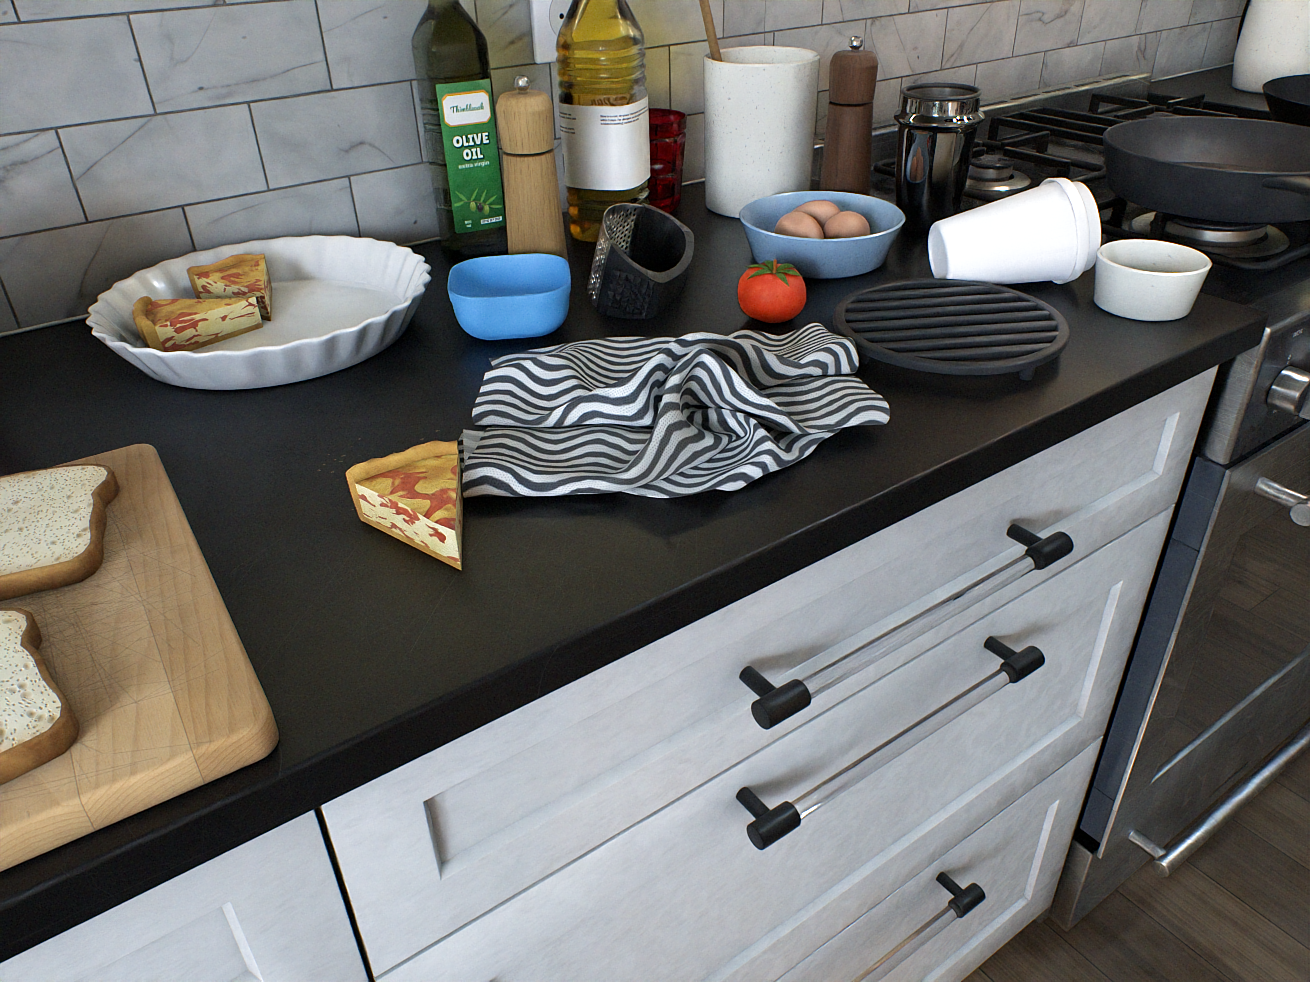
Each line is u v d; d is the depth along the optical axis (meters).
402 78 0.933
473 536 0.561
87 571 0.502
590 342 0.780
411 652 0.479
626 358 0.757
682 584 0.519
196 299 0.799
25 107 0.774
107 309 0.782
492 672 0.465
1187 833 1.241
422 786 0.500
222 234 0.899
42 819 0.376
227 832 0.412
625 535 0.558
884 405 0.647
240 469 0.632
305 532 0.569
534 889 0.593
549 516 0.577
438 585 0.523
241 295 0.828
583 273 0.927
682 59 1.102
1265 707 1.335
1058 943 1.320
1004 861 1.097
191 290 0.869
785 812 0.661
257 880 0.463
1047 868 1.178
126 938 0.433
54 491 0.552
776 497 0.588
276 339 0.793
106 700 0.427
